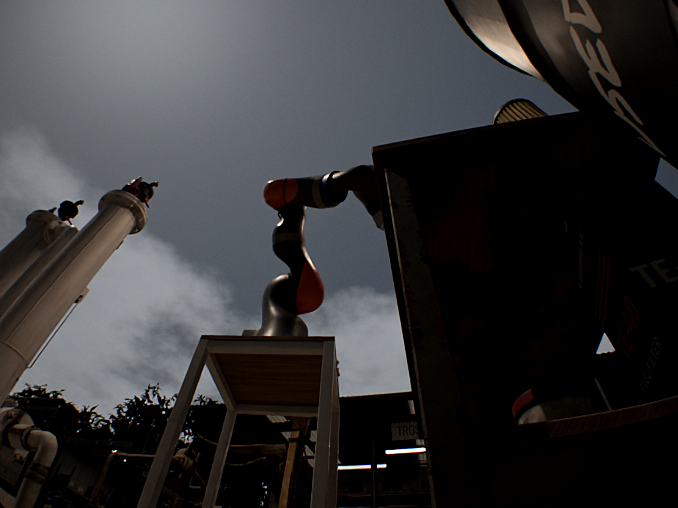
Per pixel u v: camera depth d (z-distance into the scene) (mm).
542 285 907
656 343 407
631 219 533
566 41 177
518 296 935
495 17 270
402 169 673
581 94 221
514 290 923
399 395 4807
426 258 461
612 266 491
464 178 739
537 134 672
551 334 1023
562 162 702
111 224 2083
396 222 540
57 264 1727
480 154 705
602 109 207
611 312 533
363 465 6480
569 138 671
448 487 253
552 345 1055
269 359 1067
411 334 375
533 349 1069
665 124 134
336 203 1371
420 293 416
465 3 330
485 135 681
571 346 1055
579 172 712
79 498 5879
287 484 2108
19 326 1425
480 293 935
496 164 716
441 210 789
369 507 6531
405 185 622
